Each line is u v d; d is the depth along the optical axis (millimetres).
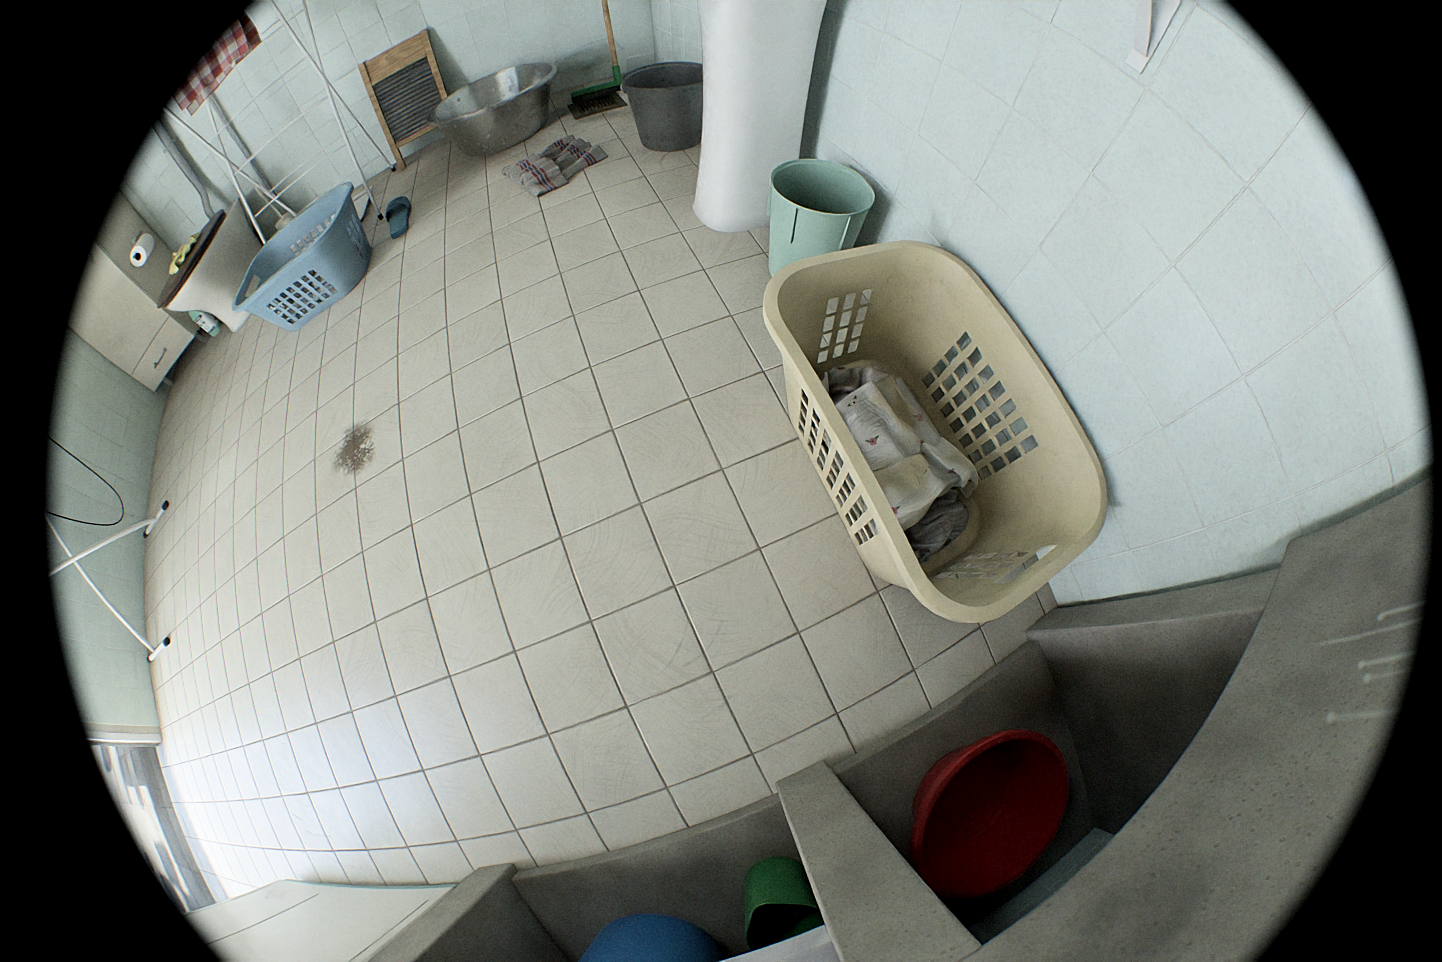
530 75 1006
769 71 546
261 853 382
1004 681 622
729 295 863
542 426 763
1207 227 210
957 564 679
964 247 595
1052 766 484
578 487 732
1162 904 70
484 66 942
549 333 823
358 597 647
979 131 427
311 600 632
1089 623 525
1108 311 402
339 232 702
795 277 560
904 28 388
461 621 654
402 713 594
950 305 638
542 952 408
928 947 166
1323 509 160
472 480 727
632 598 684
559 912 475
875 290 654
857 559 716
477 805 557
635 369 802
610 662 652
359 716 578
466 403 772
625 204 951
